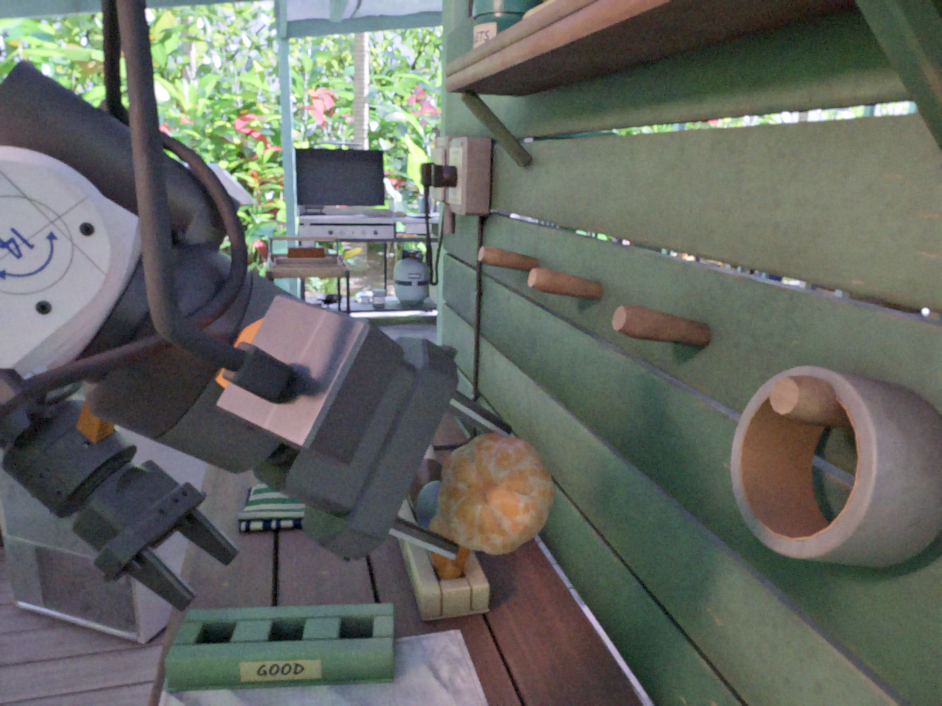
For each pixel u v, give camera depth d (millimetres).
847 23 364
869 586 366
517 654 663
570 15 470
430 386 353
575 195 714
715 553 500
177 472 1944
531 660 656
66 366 229
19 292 223
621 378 631
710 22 402
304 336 207
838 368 380
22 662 1836
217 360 180
